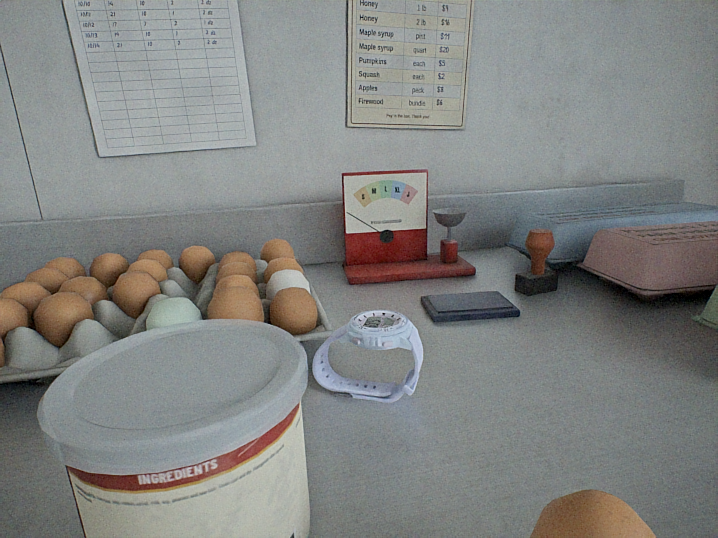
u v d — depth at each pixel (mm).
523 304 486
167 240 611
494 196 699
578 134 723
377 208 593
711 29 722
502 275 586
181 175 611
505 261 649
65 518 227
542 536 153
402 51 626
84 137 574
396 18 612
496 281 563
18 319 373
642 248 448
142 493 148
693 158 783
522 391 324
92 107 564
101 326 377
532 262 513
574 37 677
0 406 328
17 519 228
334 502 231
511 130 696
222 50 578
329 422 296
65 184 584
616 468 248
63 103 559
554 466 251
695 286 448
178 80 576
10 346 352
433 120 662
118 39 550
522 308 475
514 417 295
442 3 620
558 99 699
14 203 577
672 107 746
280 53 596
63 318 372
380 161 665
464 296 487
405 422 294
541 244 494
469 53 646
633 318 441
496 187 717
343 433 285
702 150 782
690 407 299
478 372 352
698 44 725
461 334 419
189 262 526
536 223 589
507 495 232
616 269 479
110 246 598
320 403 318
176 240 614
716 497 226
